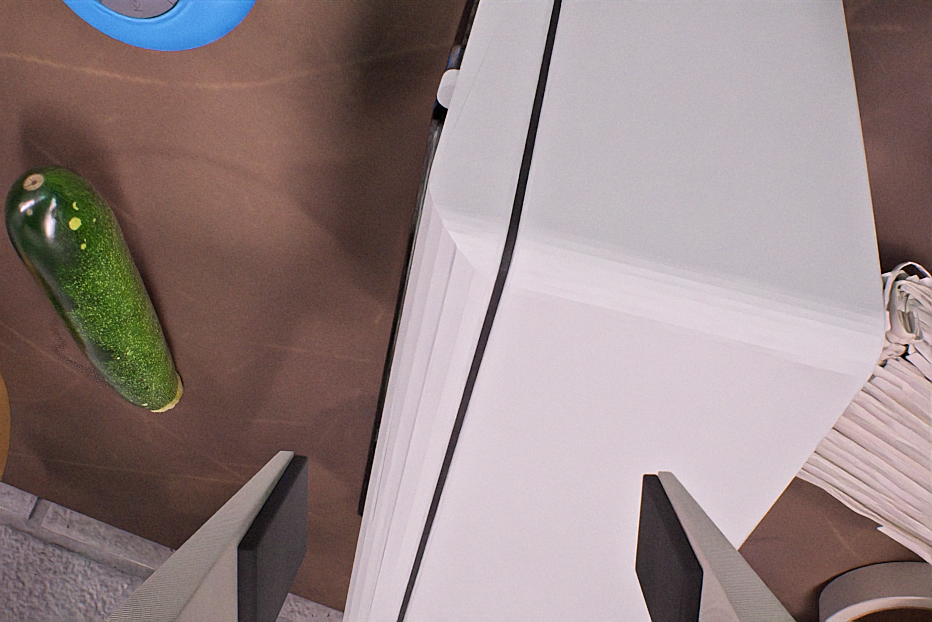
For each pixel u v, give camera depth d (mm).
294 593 810
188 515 747
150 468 707
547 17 264
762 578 681
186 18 367
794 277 219
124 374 548
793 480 596
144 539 803
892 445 470
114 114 478
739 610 93
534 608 317
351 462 658
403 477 279
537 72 249
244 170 491
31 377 651
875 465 482
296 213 506
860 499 504
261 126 469
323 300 549
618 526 275
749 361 220
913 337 428
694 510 122
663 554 119
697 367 224
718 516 265
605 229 219
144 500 743
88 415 672
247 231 521
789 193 236
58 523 781
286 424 639
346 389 603
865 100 407
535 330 224
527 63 250
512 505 276
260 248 528
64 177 454
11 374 653
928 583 626
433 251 221
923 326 434
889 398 450
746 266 219
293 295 550
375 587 329
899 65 393
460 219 214
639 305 215
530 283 215
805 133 252
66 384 650
